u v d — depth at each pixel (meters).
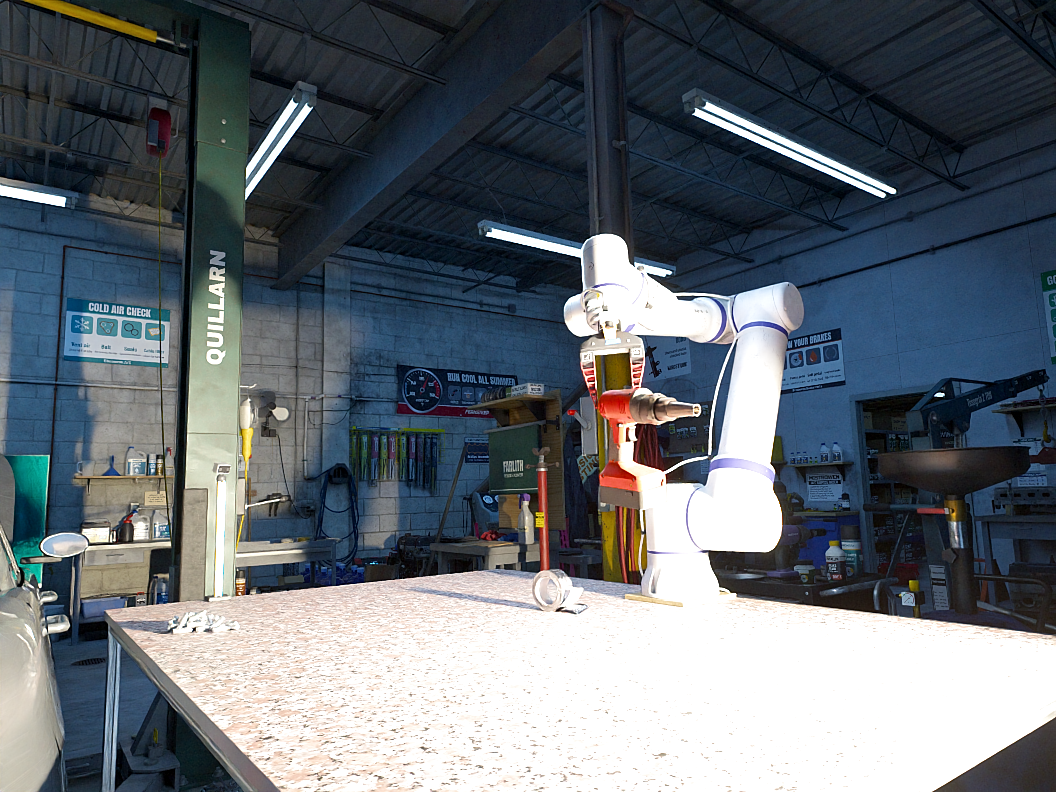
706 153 6.239
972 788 1.928
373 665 1.184
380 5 4.410
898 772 0.707
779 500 5.180
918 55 5.183
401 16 4.517
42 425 6.569
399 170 5.470
